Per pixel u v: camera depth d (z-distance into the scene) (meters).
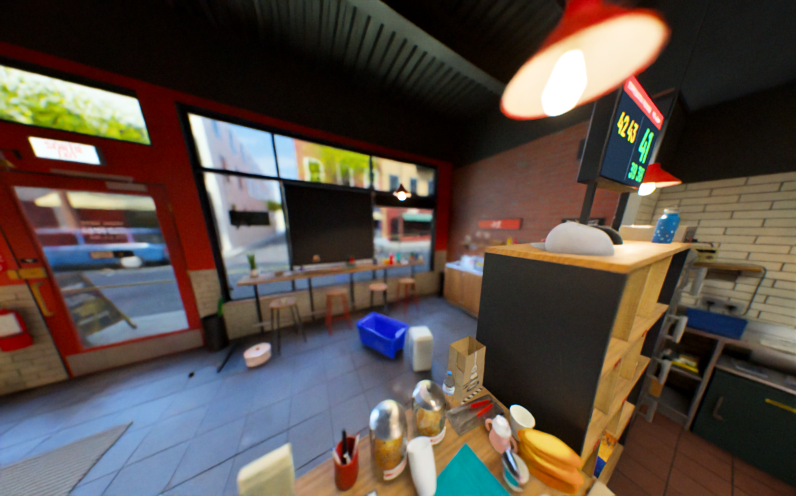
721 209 1.622
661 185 1.200
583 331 0.594
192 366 2.239
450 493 0.577
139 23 1.910
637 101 0.770
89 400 1.865
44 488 1.284
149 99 2.005
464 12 1.957
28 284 1.888
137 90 1.964
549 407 0.705
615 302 0.529
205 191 2.367
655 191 1.764
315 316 3.245
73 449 1.481
